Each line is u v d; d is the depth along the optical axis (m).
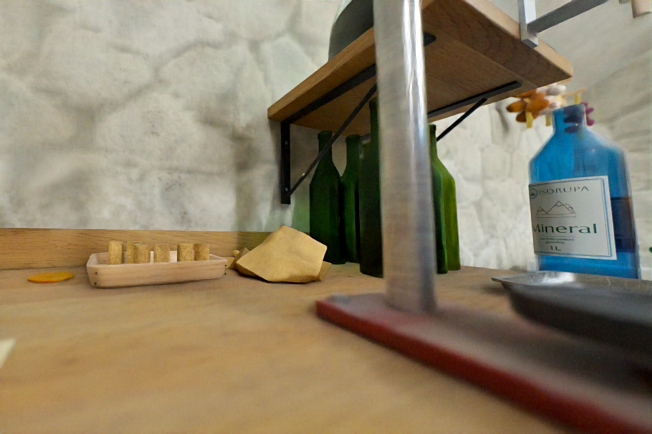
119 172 0.450
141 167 0.469
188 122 0.507
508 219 1.026
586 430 0.080
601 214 0.326
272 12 0.615
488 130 1.005
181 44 0.516
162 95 0.491
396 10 0.181
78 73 0.427
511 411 0.093
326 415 0.089
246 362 0.123
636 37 1.108
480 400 0.099
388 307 0.173
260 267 0.314
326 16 0.682
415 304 0.162
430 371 0.119
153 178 0.473
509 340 0.124
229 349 0.136
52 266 0.374
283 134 0.577
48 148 0.414
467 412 0.092
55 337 0.146
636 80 1.214
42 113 0.410
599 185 0.328
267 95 0.587
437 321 0.148
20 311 0.187
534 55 0.348
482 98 0.448
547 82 0.409
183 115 0.504
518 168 1.092
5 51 0.393
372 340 0.148
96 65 0.439
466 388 0.107
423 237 0.163
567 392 0.085
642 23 1.051
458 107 0.488
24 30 0.409
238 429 0.082
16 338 0.144
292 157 0.614
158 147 0.478
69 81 0.422
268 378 0.111
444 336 0.127
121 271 0.257
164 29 0.496
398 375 0.115
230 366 0.120
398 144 0.175
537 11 0.930
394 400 0.098
